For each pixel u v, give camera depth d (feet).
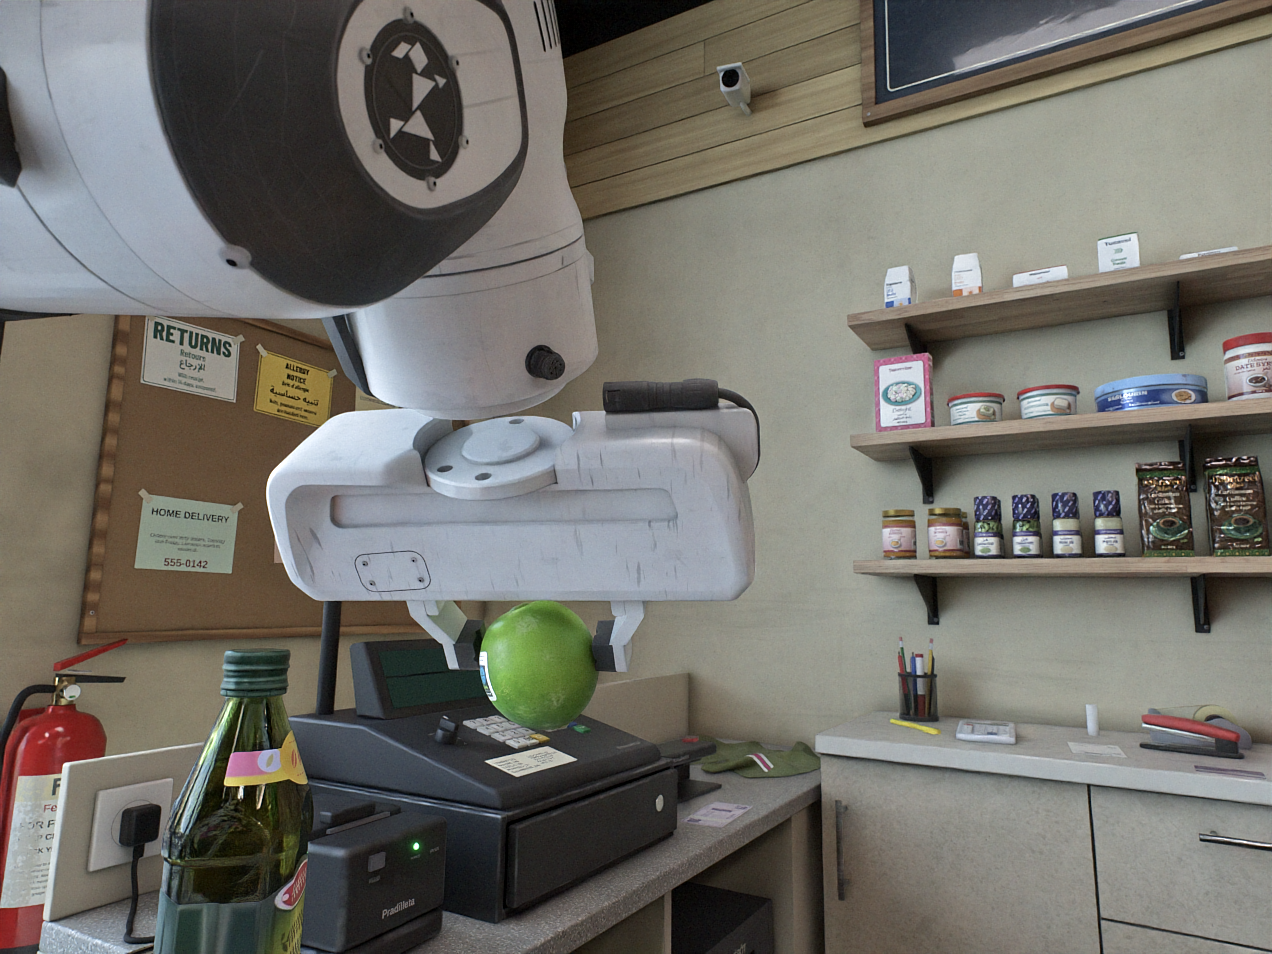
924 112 6.882
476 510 1.102
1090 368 6.045
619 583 1.115
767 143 7.582
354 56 0.554
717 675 7.160
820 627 6.768
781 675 6.876
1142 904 4.332
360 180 0.572
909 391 6.011
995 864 4.685
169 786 3.309
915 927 4.845
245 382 6.322
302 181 0.552
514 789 3.170
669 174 8.079
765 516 7.140
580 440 1.039
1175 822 4.308
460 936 2.850
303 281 0.601
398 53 0.587
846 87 7.265
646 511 1.067
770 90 7.646
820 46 7.451
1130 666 5.673
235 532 6.167
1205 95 5.932
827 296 7.136
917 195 6.864
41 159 0.553
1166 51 6.050
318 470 1.059
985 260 6.519
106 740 4.932
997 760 4.675
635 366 8.029
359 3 0.551
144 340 5.690
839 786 5.165
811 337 7.157
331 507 1.126
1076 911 4.468
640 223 8.235
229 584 6.105
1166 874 4.299
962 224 6.647
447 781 3.211
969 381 6.451
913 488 6.550
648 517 1.071
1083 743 5.066
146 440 5.659
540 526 1.091
